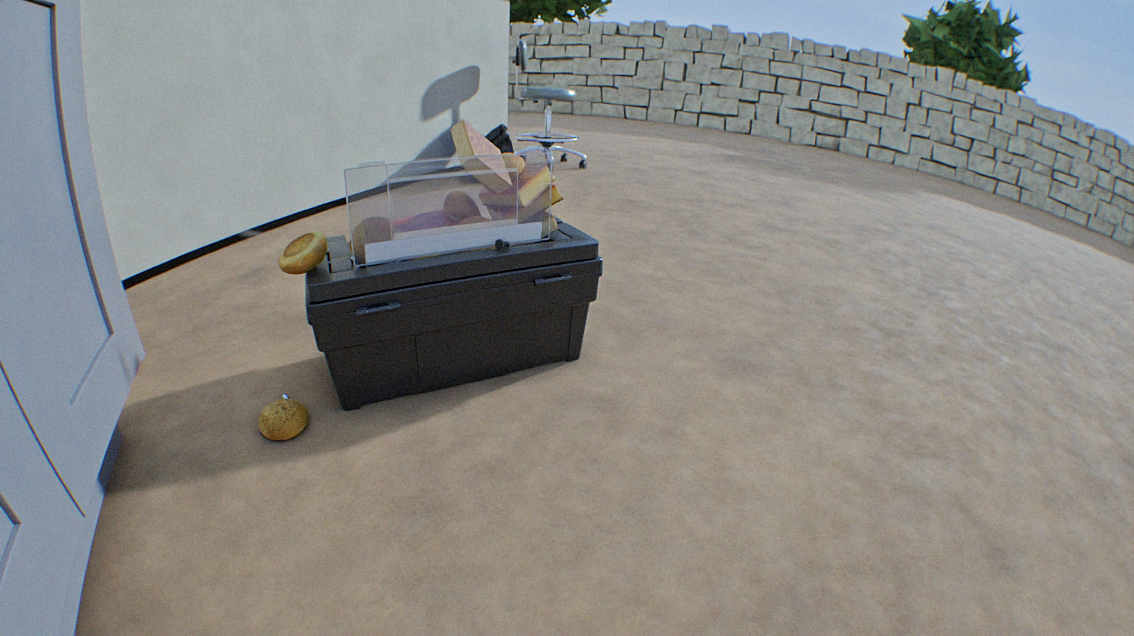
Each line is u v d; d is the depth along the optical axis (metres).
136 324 0.898
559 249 0.704
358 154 1.810
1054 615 0.321
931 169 5.360
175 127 1.092
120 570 0.383
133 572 0.386
